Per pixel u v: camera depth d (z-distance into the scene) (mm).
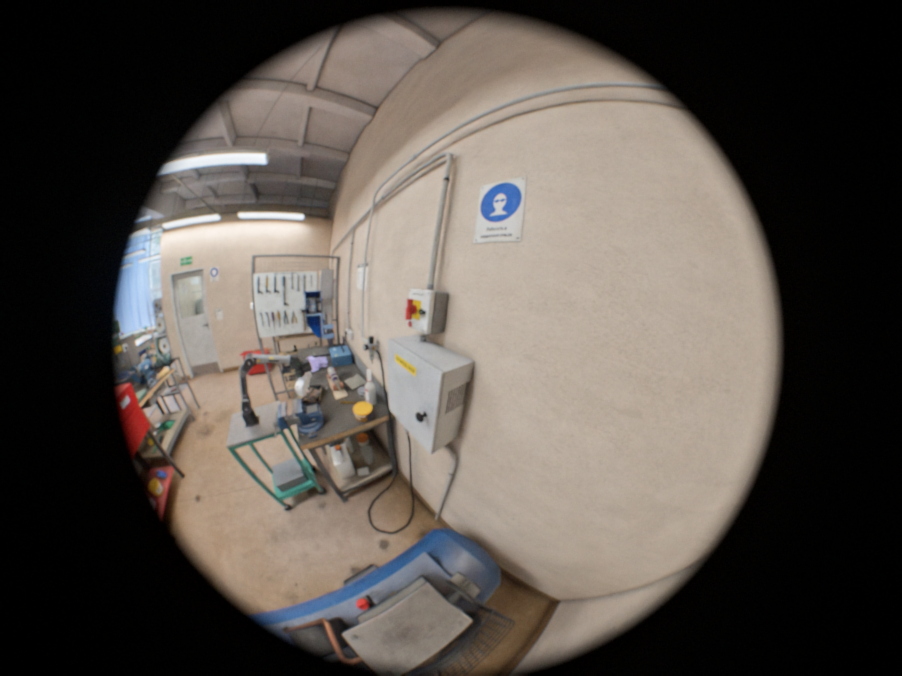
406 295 717
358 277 1215
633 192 130
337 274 1830
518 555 422
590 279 253
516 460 428
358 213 1191
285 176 1816
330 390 1047
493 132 280
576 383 302
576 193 218
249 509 392
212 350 1342
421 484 978
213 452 516
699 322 96
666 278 138
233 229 1084
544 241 303
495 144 294
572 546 254
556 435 339
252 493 521
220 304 1323
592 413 276
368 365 1260
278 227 1734
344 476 948
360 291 1201
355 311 1359
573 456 304
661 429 154
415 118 490
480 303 457
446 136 356
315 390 945
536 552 355
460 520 716
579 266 263
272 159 1138
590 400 279
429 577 282
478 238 420
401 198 665
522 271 356
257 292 1140
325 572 314
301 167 1816
